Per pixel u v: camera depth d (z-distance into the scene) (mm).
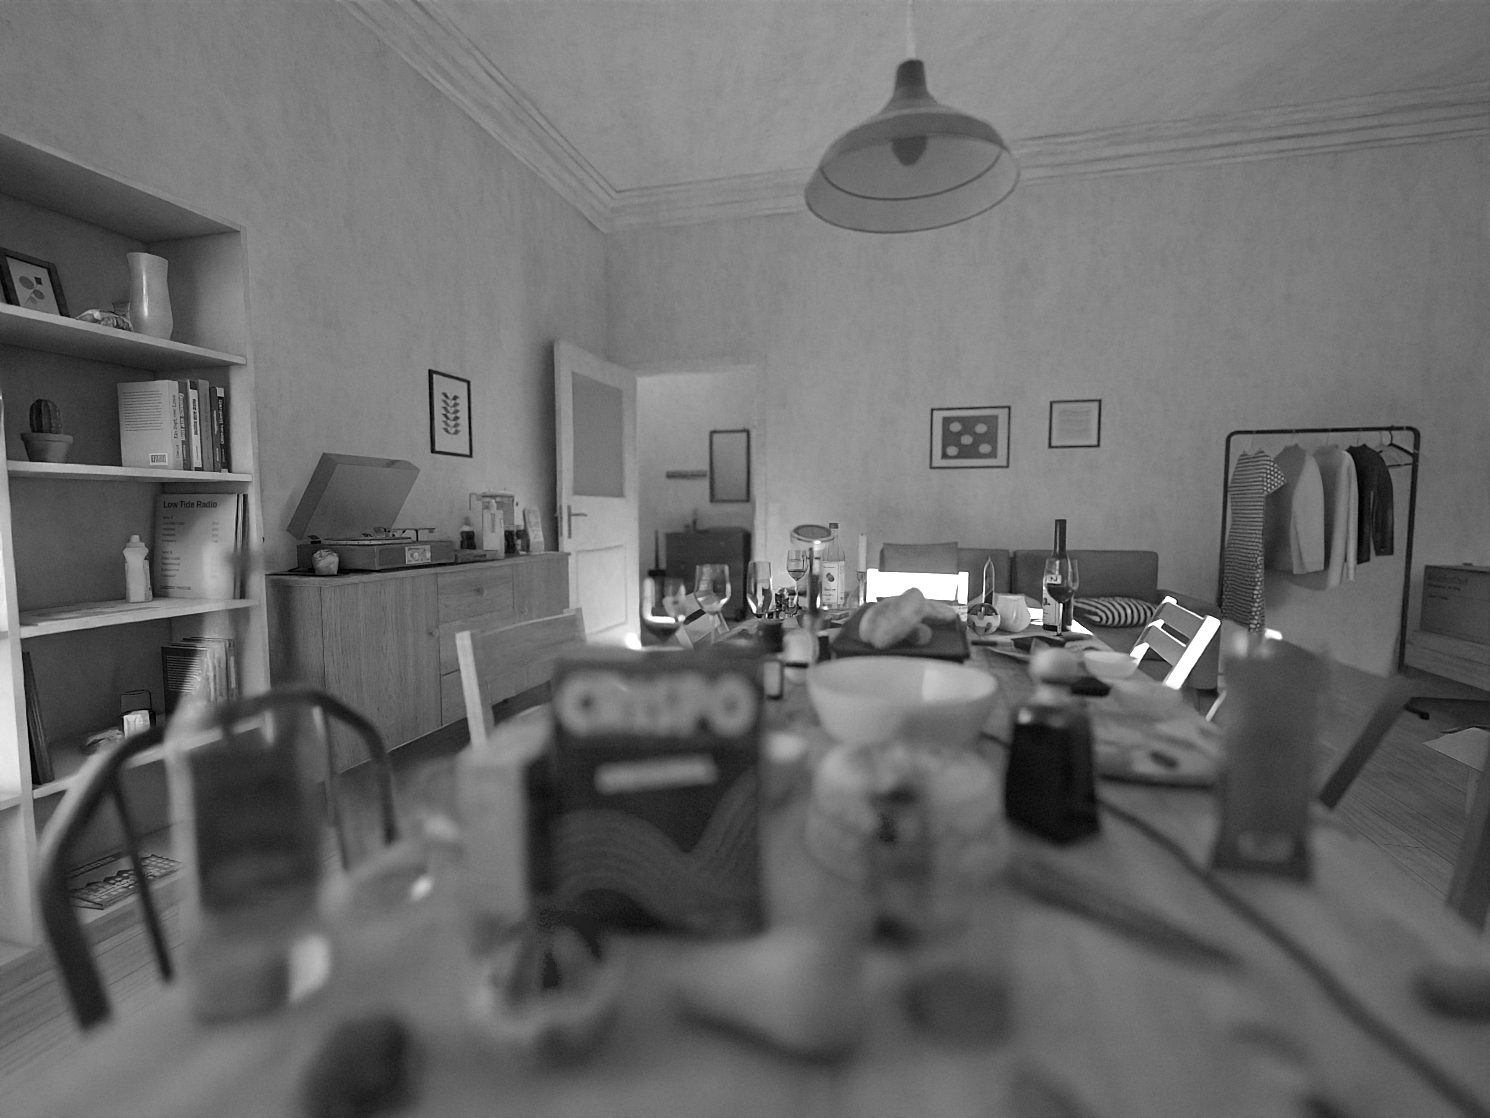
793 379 4801
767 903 565
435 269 3348
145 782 2121
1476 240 3802
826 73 3538
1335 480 3672
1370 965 487
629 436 5039
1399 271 3898
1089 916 547
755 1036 422
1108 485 4350
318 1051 374
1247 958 496
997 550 4273
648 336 5044
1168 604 1971
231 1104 374
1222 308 4127
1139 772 818
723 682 498
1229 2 3046
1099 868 621
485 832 504
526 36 3262
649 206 4884
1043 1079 356
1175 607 1898
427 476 3321
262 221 2479
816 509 4826
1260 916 547
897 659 1009
